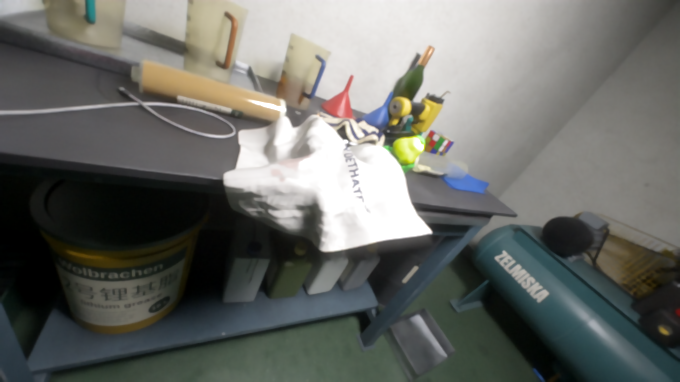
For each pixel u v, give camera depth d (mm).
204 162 316
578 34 1203
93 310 584
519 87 1276
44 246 829
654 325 934
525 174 1836
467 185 743
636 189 1375
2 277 789
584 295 1122
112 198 559
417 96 1072
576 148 1609
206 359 842
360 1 771
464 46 1007
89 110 304
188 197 655
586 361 1054
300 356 971
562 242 1177
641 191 1359
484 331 1510
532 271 1266
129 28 574
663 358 926
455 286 1753
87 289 539
